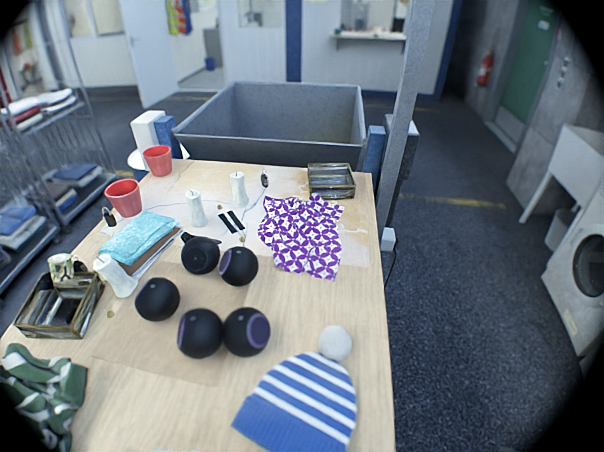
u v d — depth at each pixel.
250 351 0.551
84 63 5.161
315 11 4.176
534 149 2.276
